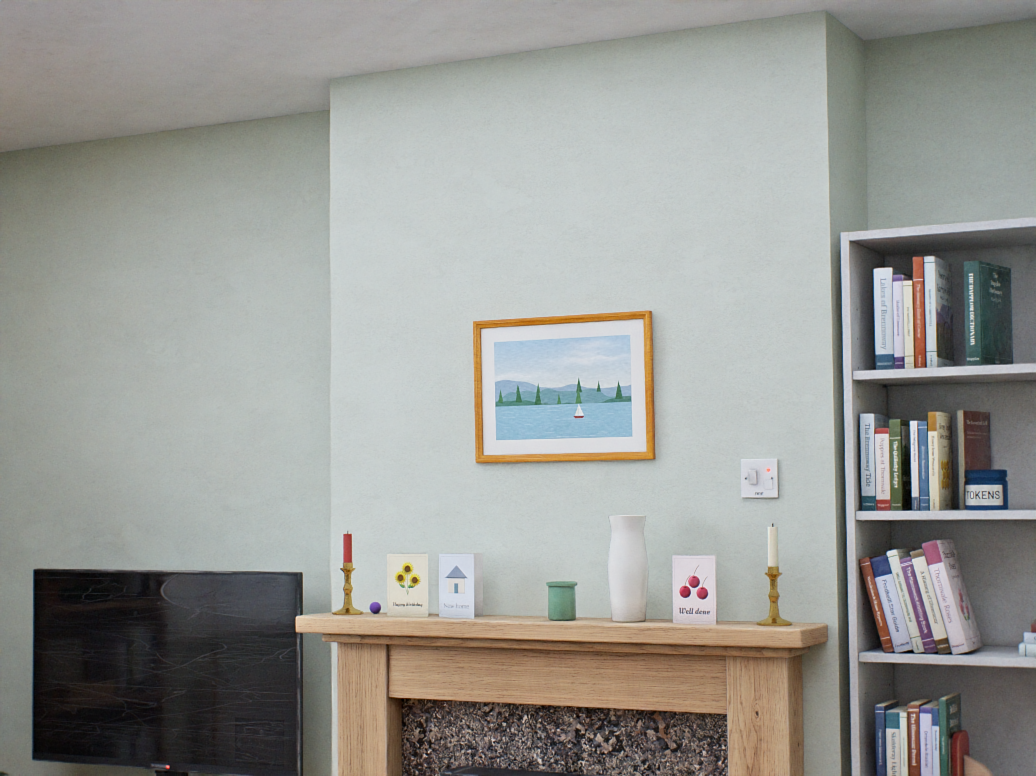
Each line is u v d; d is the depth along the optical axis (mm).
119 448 5150
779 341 3931
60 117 4940
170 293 5093
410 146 4396
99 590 4938
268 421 4914
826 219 3895
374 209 4435
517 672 4086
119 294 5179
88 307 5230
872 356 3981
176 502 5046
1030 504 3921
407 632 4110
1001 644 3934
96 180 5240
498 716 4170
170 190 5111
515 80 4269
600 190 4151
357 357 4436
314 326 4860
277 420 4901
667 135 4079
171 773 4840
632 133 4120
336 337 4468
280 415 4897
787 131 3947
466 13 3922
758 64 3986
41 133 5151
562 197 4195
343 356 4455
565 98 4205
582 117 4182
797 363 3910
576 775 4046
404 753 4282
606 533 4100
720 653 3811
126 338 5159
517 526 4207
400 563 4204
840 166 3980
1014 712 3914
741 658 3829
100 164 5236
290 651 4637
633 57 4129
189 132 5090
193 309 5052
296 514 4857
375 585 4379
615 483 4096
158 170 5135
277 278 4924
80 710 4948
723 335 3992
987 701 3942
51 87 4582
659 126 4090
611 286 4126
